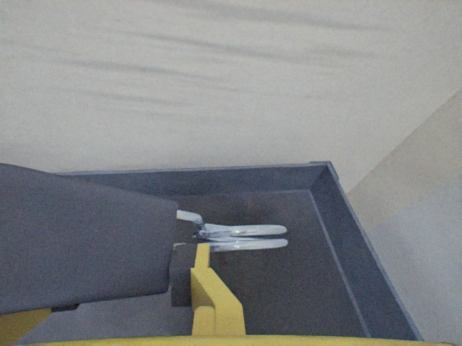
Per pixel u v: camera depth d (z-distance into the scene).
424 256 0.355
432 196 0.338
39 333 0.236
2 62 0.224
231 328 0.058
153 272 0.083
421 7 0.220
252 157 0.376
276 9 0.206
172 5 0.196
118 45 0.218
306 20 0.216
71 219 0.068
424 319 0.365
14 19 0.198
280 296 0.266
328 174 0.310
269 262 0.288
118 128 0.299
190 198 0.337
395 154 0.393
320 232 0.317
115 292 0.073
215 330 0.058
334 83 0.274
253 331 0.244
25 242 0.060
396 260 0.402
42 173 0.066
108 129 0.299
